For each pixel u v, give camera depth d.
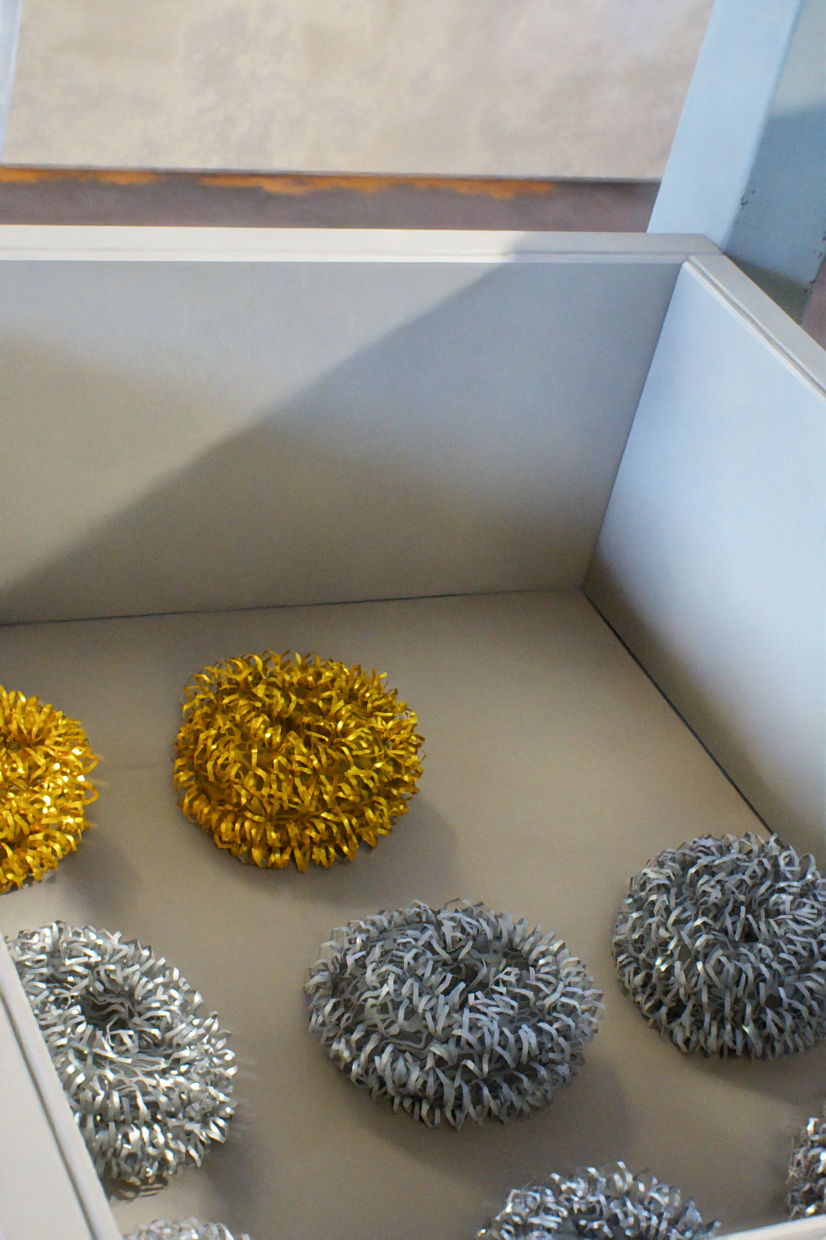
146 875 0.573
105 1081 0.478
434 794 0.625
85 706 0.624
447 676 0.672
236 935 0.562
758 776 0.647
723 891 0.573
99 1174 0.481
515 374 0.666
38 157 1.423
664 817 0.638
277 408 0.640
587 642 0.703
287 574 0.678
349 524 0.675
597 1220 0.472
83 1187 0.340
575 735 0.661
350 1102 0.525
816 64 0.653
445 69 1.501
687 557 0.672
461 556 0.701
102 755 0.608
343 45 1.461
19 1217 0.332
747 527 0.644
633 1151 0.531
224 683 0.646
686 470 0.670
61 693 0.627
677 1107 0.546
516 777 0.639
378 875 0.592
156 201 1.430
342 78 1.474
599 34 1.531
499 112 1.537
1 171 1.418
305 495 0.662
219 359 0.623
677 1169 0.529
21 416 0.609
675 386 0.672
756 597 0.643
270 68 1.450
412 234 0.640
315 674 0.621
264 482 0.654
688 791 0.651
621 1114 0.540
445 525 0.691
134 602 0.661
